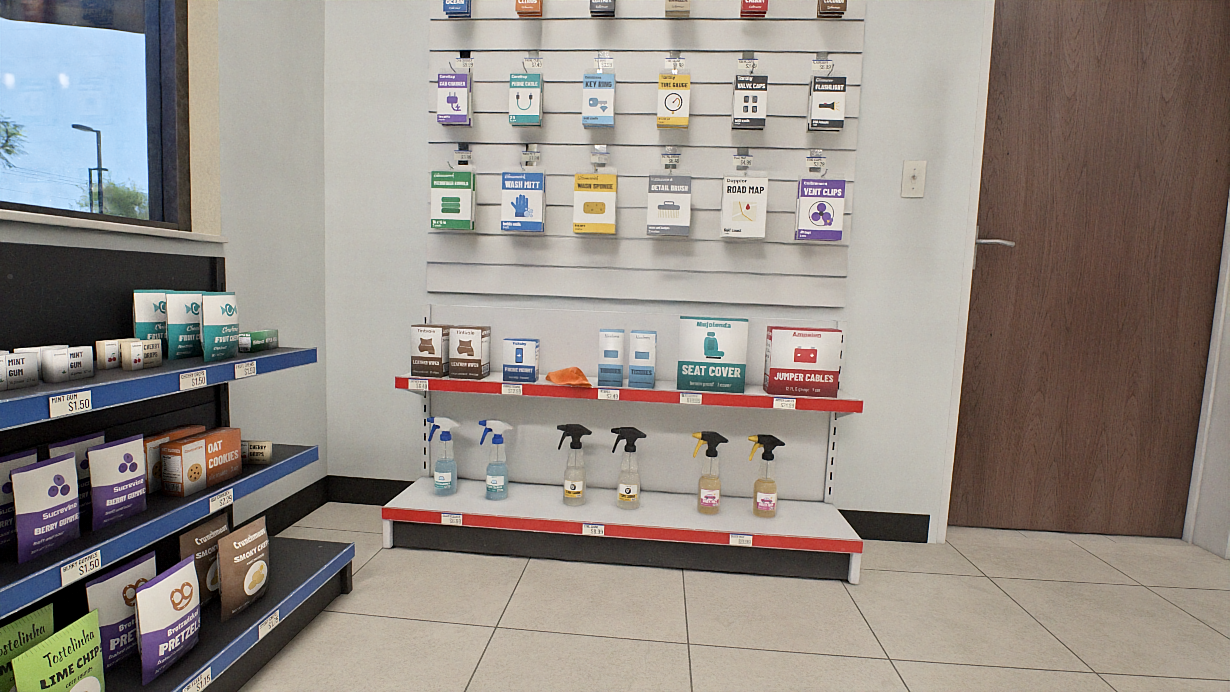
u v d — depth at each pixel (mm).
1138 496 2052
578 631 1399
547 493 1932
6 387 827
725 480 1964
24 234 1066
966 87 1828
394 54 1975
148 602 941
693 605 1535
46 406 805
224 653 1046
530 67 1915
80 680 808
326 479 2131
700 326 1750
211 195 1558
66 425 1085
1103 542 2017
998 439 2076
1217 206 1937
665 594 1587
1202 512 1987
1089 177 1965
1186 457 2024
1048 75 1946
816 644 1378
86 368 951
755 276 1922
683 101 1777
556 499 1880
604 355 1780
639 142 1913
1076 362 2027
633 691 1194
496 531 1756
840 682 1242
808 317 1940
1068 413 2046
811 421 1920
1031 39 1940
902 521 1973
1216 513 1935
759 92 1755
